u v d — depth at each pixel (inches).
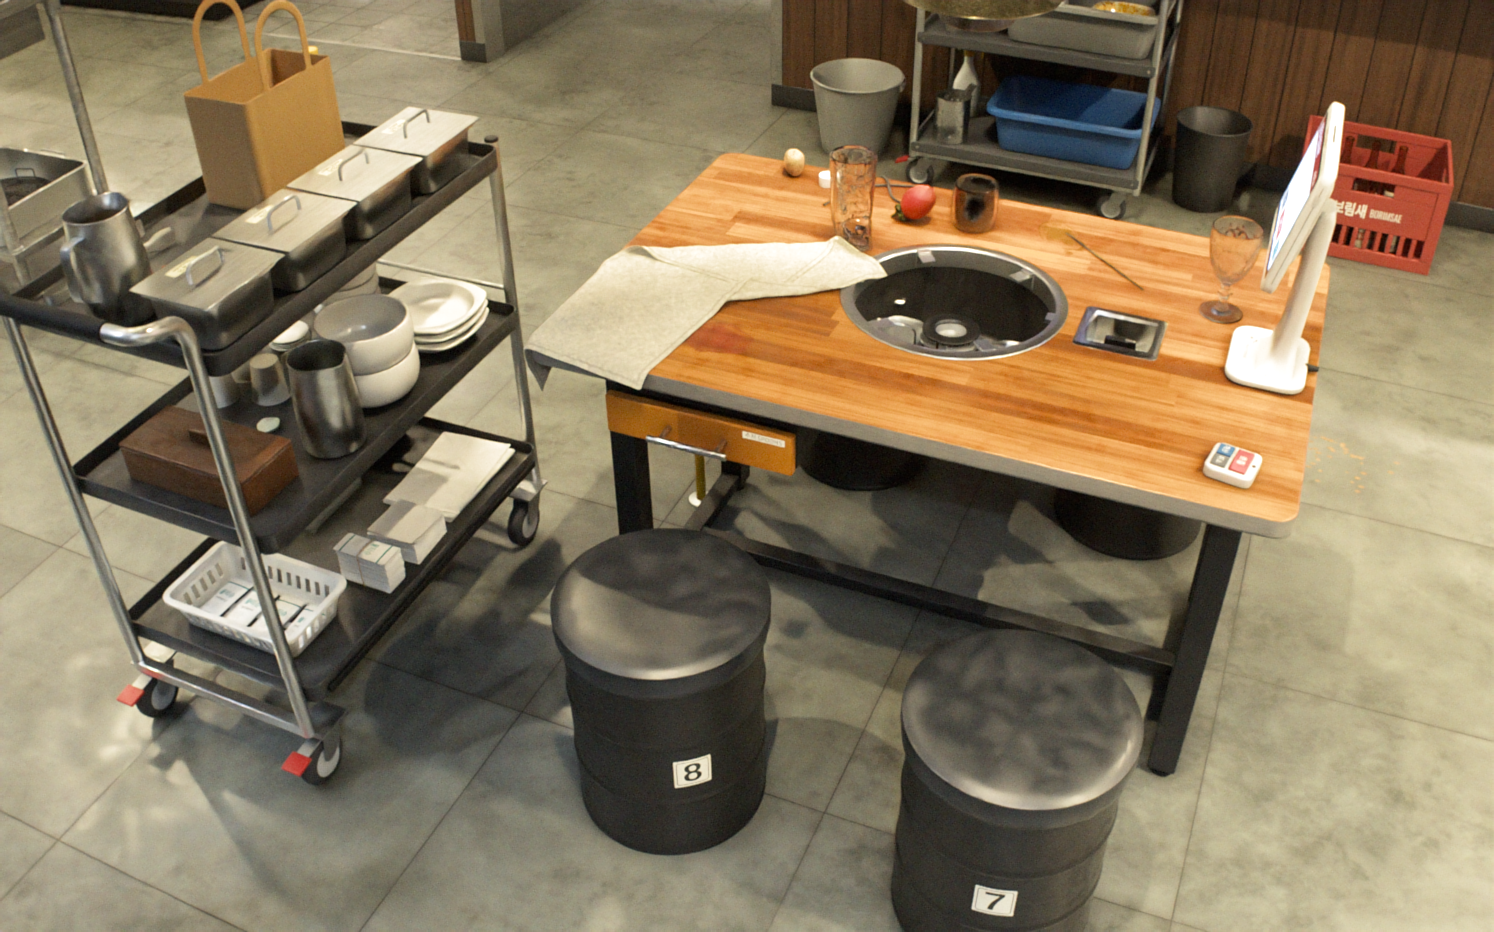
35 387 79.40
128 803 90.44
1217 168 157.03
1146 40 147.72
